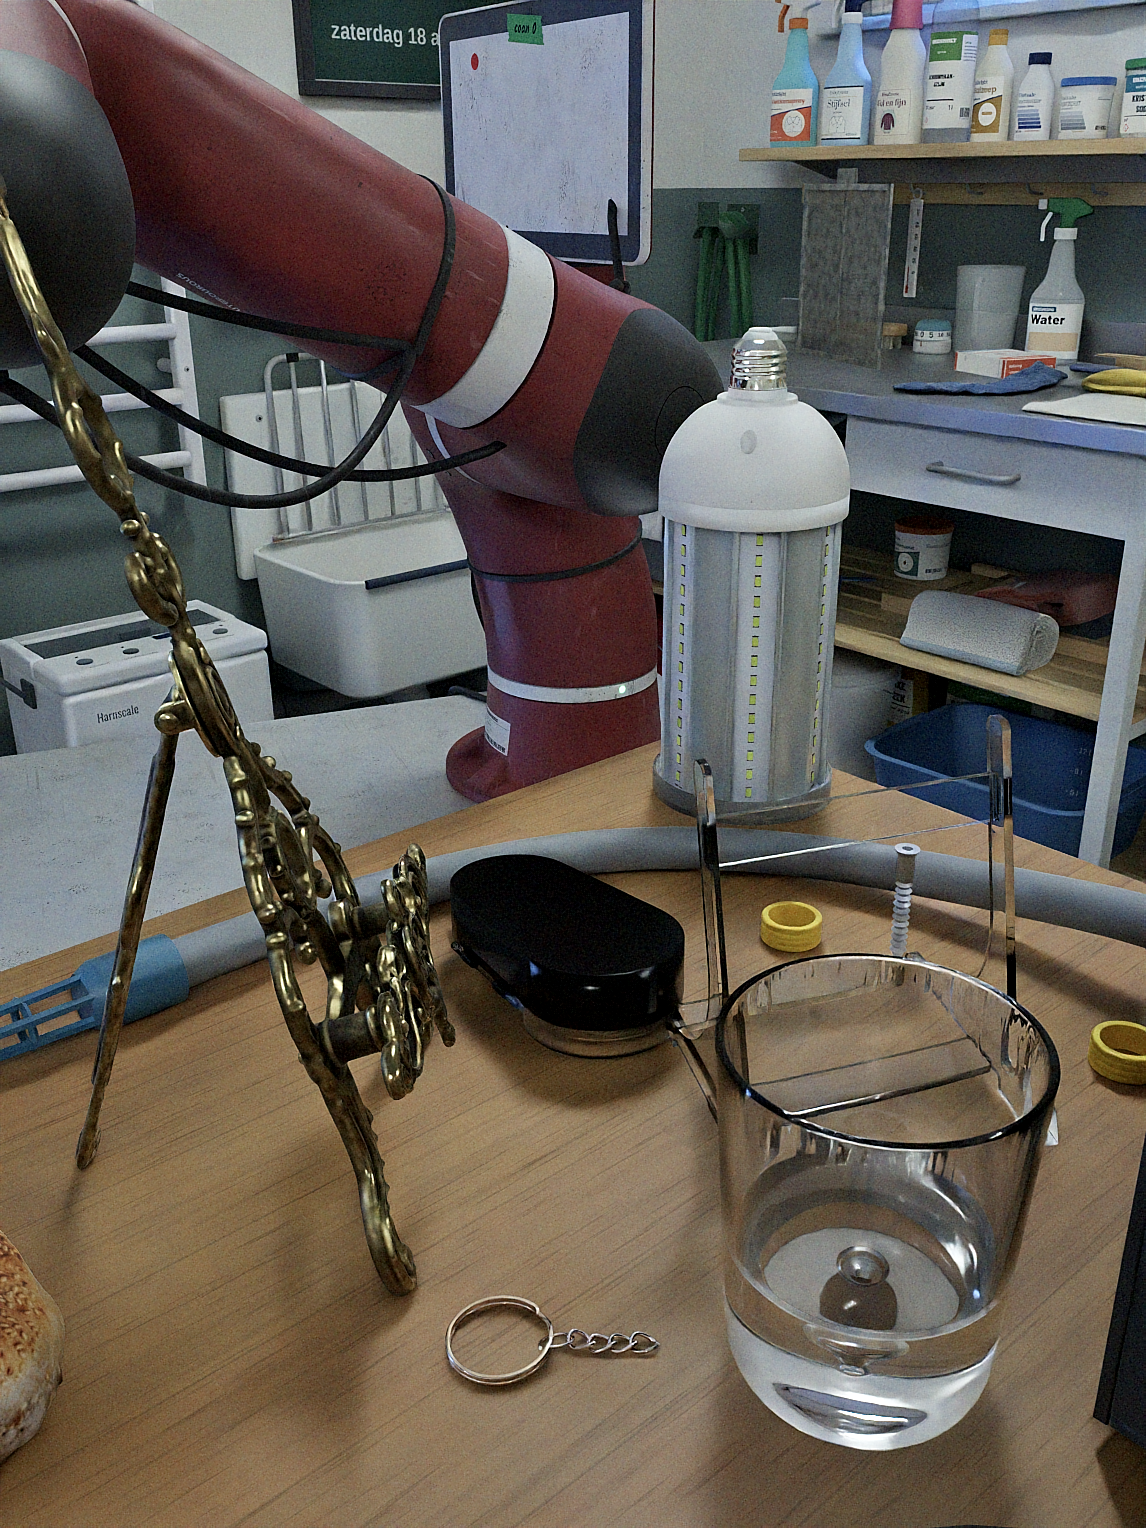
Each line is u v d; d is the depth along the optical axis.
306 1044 0.379
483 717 1.247
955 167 2.492
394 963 0.396
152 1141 0.462
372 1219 0.389
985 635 2.113
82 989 0.511
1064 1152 0.453
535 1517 0.331
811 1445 0.349
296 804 0.440
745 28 2.755
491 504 0.992
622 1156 0.453
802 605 0.658
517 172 0.968
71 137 0.454
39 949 0.873
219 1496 0.337
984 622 2.118
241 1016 0.530
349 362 0.701
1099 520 1.851
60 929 0.897
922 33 2.473
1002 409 1.909
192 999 0.542
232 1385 0.368
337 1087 0.389
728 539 0.643
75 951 0.576
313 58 2.274
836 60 2.492
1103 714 1.920
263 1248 0.415
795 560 0.650
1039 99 2.219
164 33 0.594
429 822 0.690
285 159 0.628
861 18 2.457
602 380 0.747
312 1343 0.381
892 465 2.079
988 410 1.903
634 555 1.046
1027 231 2.421
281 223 0.635
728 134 2.855
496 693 1.081
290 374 2.397
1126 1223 0.422
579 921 0.524
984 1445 0.349
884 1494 0.336
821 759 0.706
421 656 2.356
